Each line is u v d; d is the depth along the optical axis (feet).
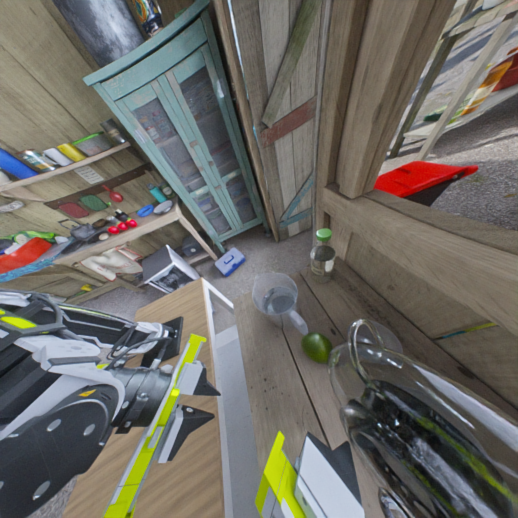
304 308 1.658
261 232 6.991
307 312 1.624
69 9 2.997
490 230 0.801
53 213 5.714
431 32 0.758
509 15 4.436
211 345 1.785
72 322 1.270
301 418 1.222
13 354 0.753
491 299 0.766
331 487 0.441
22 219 5.726
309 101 3.378
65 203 5.433
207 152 4.116
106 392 0.649
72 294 8.248
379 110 0.861
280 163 4.054
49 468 0.556
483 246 0.774
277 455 0.466
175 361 1.789
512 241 0.756
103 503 1.397
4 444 0.539
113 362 0.760
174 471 1.316
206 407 1.440
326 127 1.194
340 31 0.943
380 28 0.790
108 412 0.611
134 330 1.583
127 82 3.259
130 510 0.775
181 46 3.144
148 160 5.130
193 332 1.926
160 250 5.390
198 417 0.898
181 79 3.331
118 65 3.111
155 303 2.489
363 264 1.551
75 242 5.531
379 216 1.034
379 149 1.003
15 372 0.699
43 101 4.246
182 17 2.976
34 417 0.595
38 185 5.185
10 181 4.796
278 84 3.104
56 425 0.568
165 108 3.506
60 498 4.012
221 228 6.218
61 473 0.561
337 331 1.445
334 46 0.989
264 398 1.348
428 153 5.997
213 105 3.866
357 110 0.950
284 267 5.361
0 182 4.685
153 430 0.776
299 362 1.404
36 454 0.551
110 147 4.815
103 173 5.169
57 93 4.193
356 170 1.077
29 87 4.131
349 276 1.705
